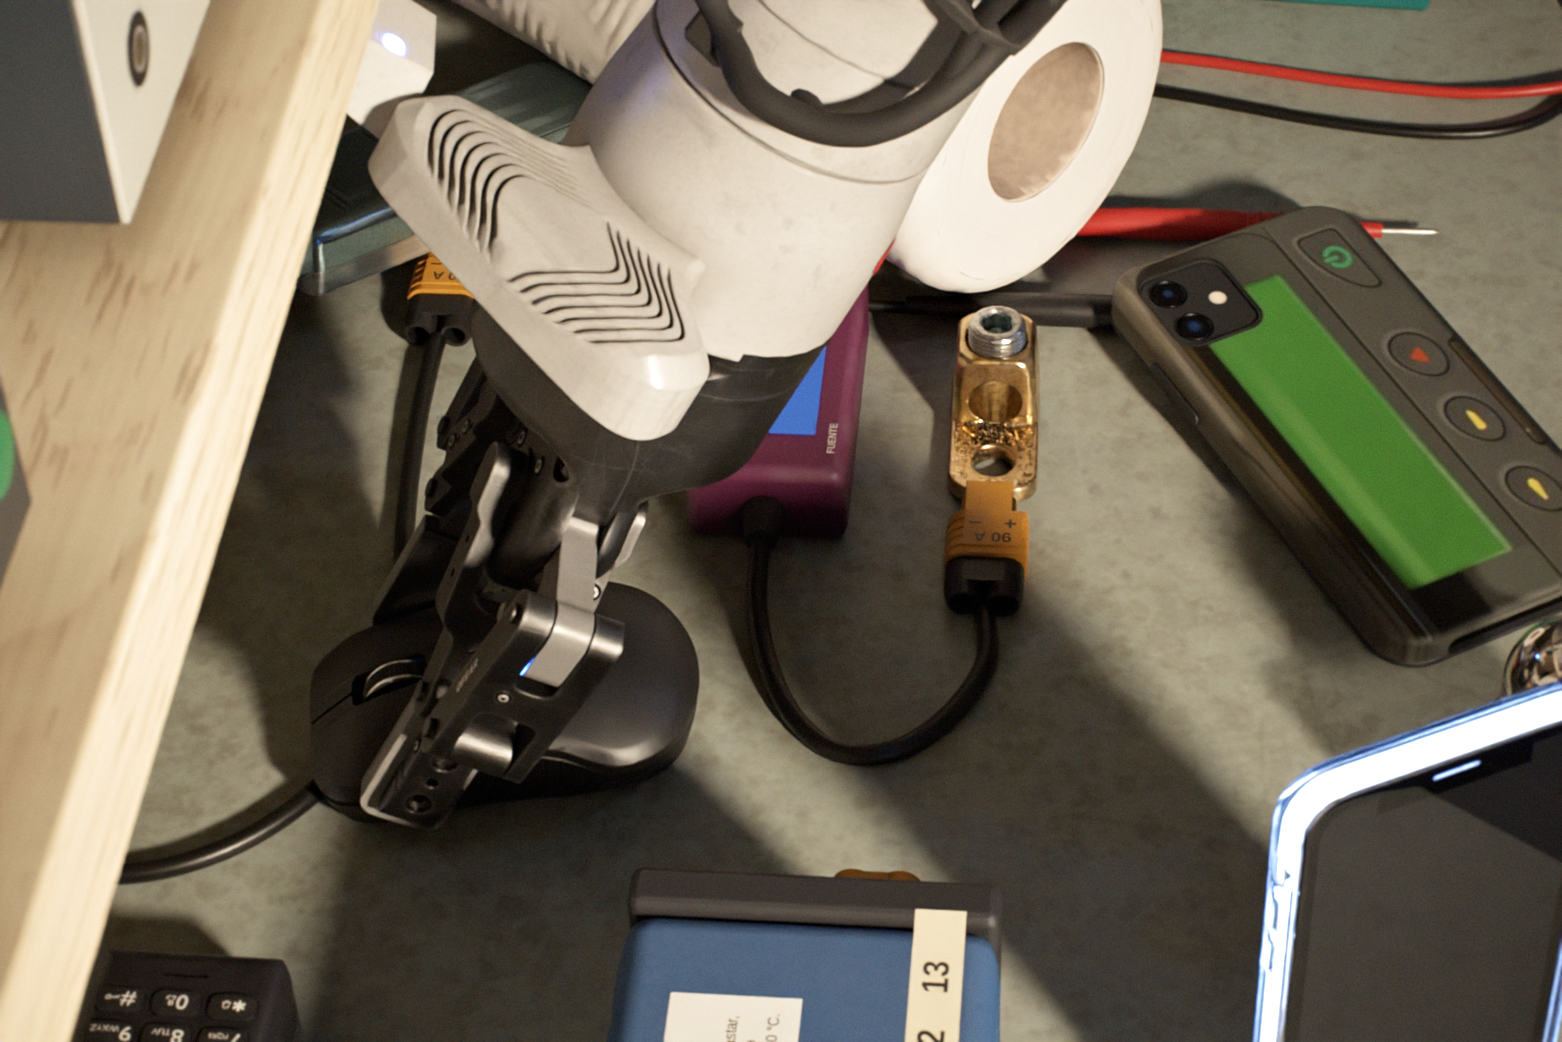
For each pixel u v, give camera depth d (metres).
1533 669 0.781
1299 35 1.077
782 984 0.720
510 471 0.784
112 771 0.406
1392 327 0.945
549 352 0.699
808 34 0.692
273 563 0.920
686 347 0.697
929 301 0.976
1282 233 0.970
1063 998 0.804
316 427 0.960
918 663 0.885
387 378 0.974
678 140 0.715
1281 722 0.865
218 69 0.494
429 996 0.811
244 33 0.501
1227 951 0.813
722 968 0.723
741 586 0.908
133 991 0.784
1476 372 0.933
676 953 0.727
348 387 0.971
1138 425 0.948
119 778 0.409
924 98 0.685
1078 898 0.826
